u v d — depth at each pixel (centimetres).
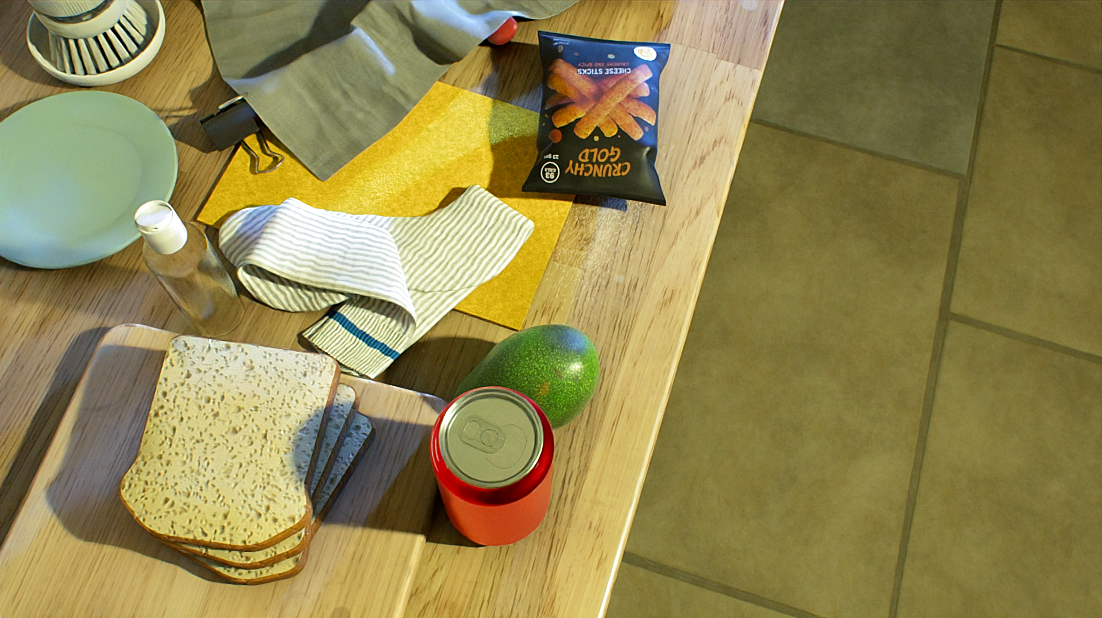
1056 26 196.7
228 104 68.1
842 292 171.5
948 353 167.3
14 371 66.0
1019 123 186.9
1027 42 194.9
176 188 72.0
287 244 67.2
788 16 196.3
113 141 72.6
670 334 68.0
